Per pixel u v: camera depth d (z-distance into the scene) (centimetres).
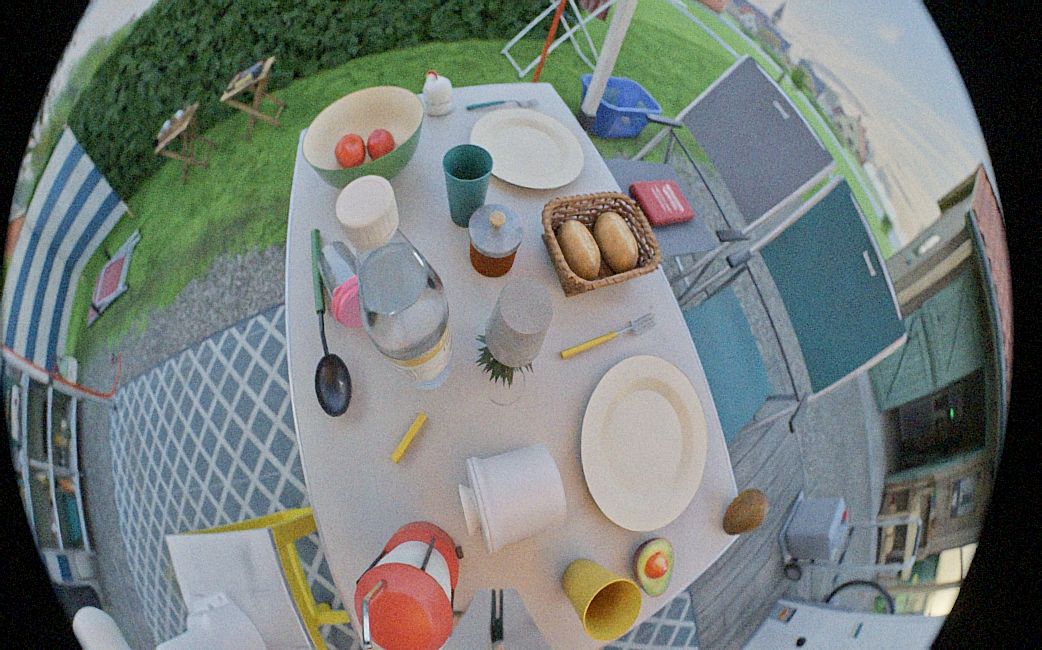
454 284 45.5
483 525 26.2
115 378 70.0
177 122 84.0
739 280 153.9
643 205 91.2
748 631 83.2
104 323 74.1
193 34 63.6
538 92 66.4
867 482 124.2
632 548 36.3
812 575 93.6
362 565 30.9
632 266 46.6
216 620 19.0
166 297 96.9
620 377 42.7
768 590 92.2
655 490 39.1
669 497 38.0
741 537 103.2
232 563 28.7
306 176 48.8
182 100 98.3
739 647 79.6
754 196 69.1
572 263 44.9
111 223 80.5
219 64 105.5
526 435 40.0
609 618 26.3
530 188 53.9
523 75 187.8
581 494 38.3
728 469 41.9
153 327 89.6
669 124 87.9
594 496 36.5
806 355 59.6
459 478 37.0
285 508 84.7
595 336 46.1
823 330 54.5
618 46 51.5
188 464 76.7
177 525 63.8
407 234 47.2
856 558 95.3
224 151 134.7
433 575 22.2
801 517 98.5
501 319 28.7
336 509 32.8
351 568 30.5
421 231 47.7
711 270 151.0
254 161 133.6
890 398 133.2
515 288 29.6
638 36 288.3
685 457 40.8
